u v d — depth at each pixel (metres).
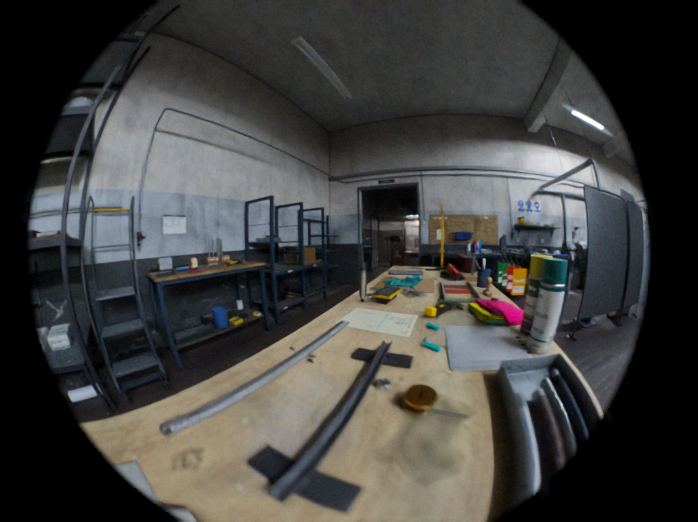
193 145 1.711
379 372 0.303
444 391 0.224
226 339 1.887
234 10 0.683
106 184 0.805
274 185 3.123
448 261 3.725
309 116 3.872
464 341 0.350
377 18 1.149
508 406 0.132
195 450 0.094
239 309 2.319
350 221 4.659
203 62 1.333
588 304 0.782
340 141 4.606
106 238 0.892
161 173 1.413
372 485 0.089
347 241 4.731
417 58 1.862
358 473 0.108
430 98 2.907
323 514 0.051
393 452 0.133
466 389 0.213
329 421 0.193
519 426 0.083
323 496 0.074
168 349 1.386
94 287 0.733
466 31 0.918
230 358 1.530
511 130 2.645
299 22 1.222
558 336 1.076
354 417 0.200
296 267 2.834
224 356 1.543
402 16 1.030
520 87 1.493
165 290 1.550
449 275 1.055
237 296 2.459
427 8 0.752
